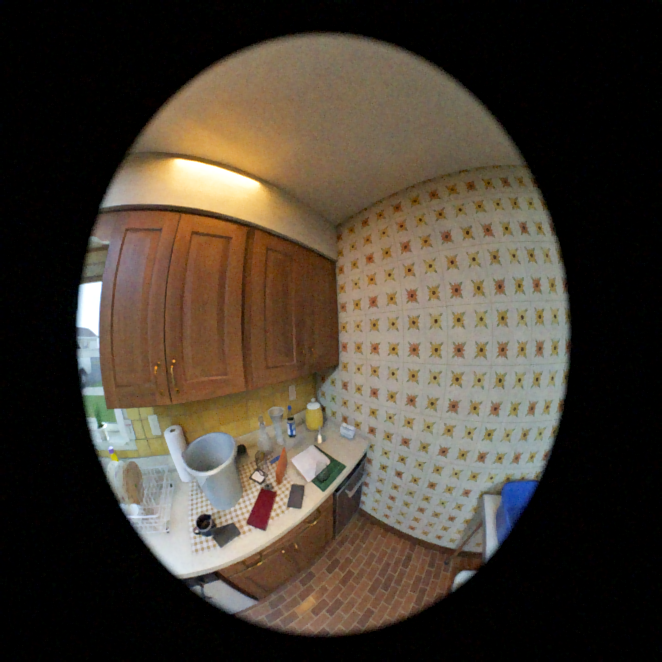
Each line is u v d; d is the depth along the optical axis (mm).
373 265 838
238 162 403
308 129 329
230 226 481
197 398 389
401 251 690
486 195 235
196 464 361
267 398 939
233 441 497
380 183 611
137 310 204
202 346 422
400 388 729
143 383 218
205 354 431
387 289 780
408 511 562
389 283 767
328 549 564
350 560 451
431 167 389
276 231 658
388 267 763
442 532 308
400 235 680
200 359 414
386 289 784
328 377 1182
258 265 605
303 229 796
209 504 303
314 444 884
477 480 277
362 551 510
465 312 453
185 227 324
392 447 740
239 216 495
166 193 205
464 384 452
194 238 368
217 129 195
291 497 467
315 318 895
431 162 361
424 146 297
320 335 921
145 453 232
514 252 192
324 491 519
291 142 382
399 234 684
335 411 1129
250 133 284
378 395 839
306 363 827
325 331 957
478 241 348
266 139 338
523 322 196
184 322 369
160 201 195
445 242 490
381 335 824
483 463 282
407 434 674
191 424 522
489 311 351
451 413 491
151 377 249
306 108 234
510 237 192
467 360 447
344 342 1045
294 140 375
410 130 254
